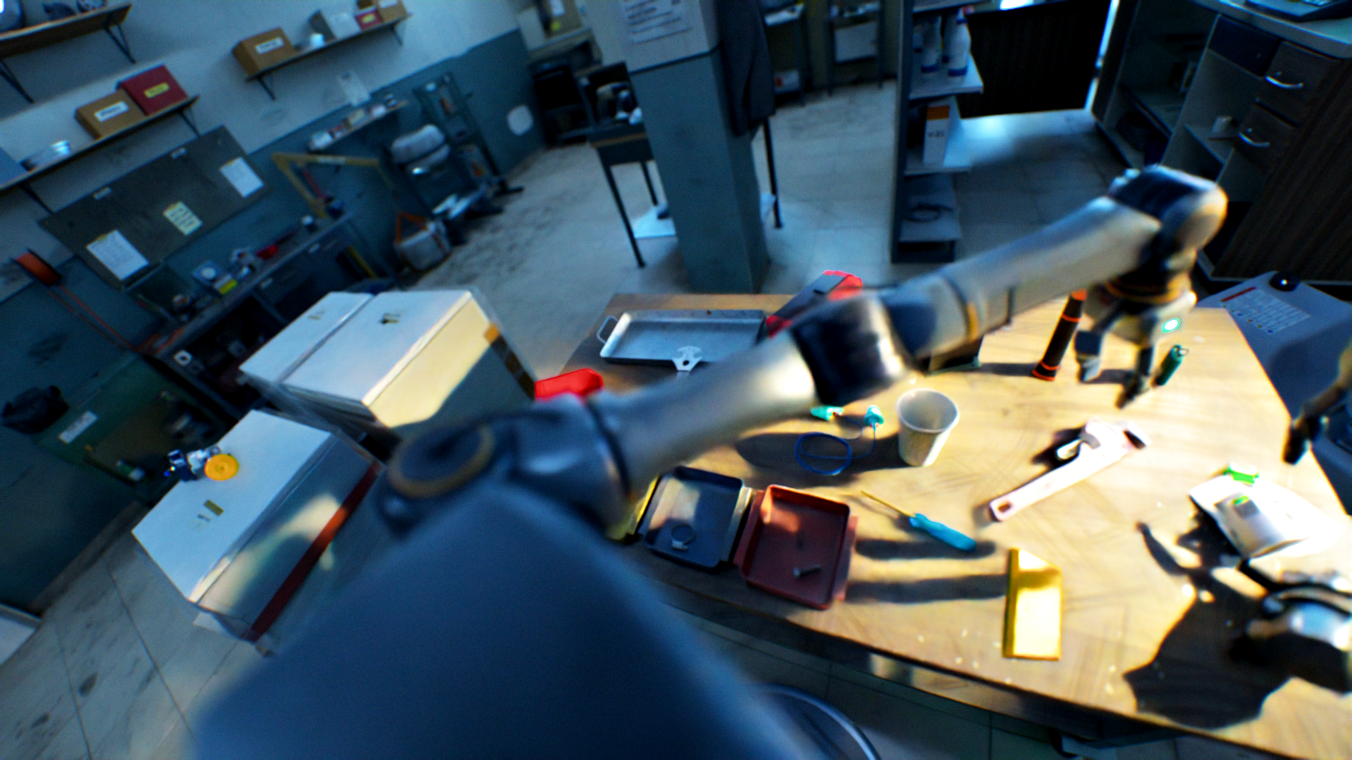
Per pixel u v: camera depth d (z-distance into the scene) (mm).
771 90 1706
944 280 362
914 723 1027
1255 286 1166
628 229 2851
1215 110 1643
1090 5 2295
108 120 2346
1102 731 710
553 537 158
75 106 2336
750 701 111
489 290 3519
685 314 1060
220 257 3179
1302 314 1055
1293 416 1023
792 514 656
